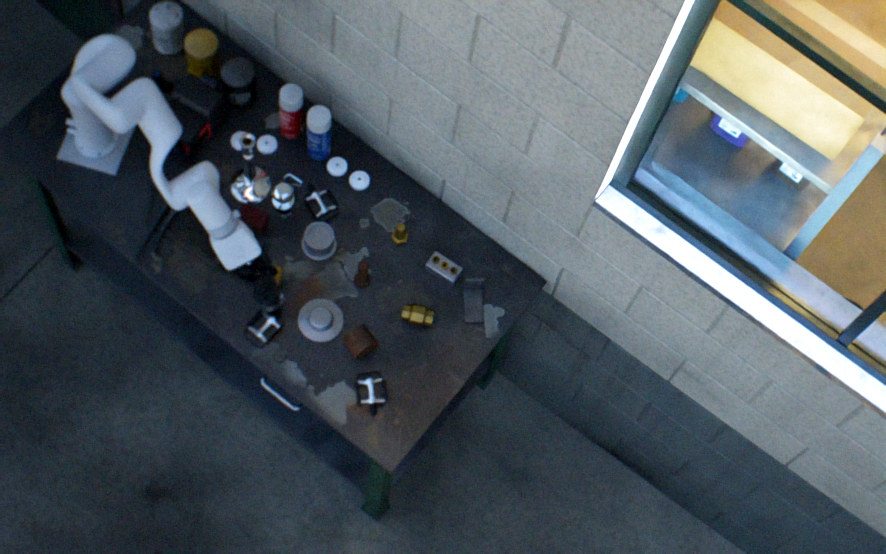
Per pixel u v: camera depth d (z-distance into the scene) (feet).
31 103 11.073
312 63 11.232
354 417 10.597
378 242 11.353
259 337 10.646
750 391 10.896
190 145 10.951
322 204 11.314
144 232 10.832
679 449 12.725
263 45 11.580
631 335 11.434
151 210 10.937
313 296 10.978
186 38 11.272
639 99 8.700
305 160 11.525
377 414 10.624
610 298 11.143
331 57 10.928
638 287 10.704
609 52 8.504
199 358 12.659
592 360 12.355
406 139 11.219
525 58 9.151
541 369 13.292
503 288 11.455
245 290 10.843
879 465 10.540
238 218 10.942
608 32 8.351
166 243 10.842
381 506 12.598
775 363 10.282
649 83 8.662
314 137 11.177
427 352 11.015
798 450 11.202
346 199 11.458
